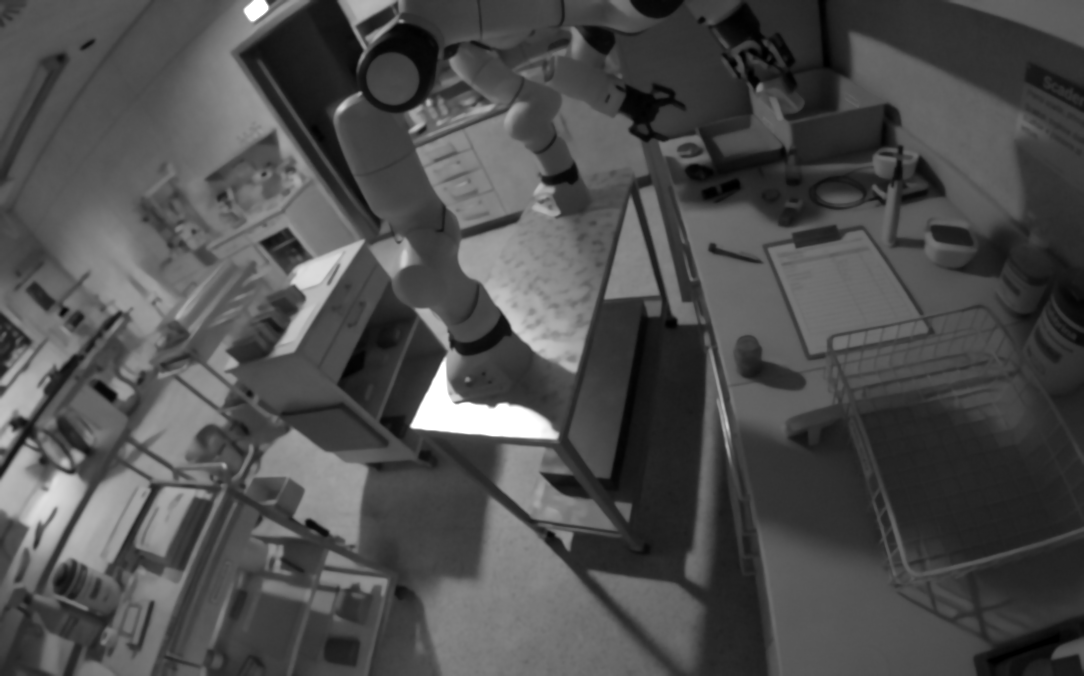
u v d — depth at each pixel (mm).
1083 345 362
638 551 1324
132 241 4272
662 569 1285
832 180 942
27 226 4109
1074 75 360
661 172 1505
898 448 501
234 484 2340
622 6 570
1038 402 440
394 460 1846
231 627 1065
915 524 428
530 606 1338
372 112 570
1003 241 610
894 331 617
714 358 827
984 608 328
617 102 895
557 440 799
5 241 3800
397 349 1917
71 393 3173
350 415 1543
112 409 3574
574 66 891
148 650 640
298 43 3982
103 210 3929
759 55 606
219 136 3328
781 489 533
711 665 1030
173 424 3245
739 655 1022
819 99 1209
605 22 643
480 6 498
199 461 2087
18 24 1273
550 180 1321
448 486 1818
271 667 939
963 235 637
